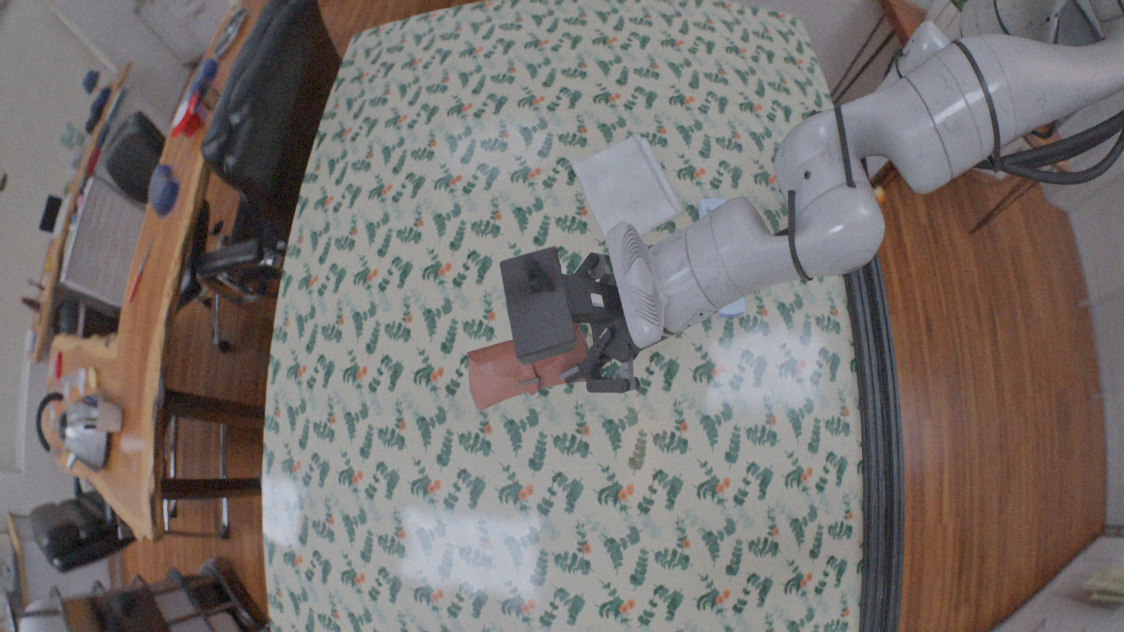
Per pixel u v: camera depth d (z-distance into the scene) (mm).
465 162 683
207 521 1183
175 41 1560
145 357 580
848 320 615
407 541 544
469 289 630
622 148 679
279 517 542
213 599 929
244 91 508
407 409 589
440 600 524
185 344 1373
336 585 521
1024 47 99
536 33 757
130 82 1250
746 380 596
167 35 1462
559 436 581
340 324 619
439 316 621
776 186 670
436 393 594
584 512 557
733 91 719
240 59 508
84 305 1013
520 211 659
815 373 596
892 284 1411
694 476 566
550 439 580
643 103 708
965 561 1131
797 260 242
